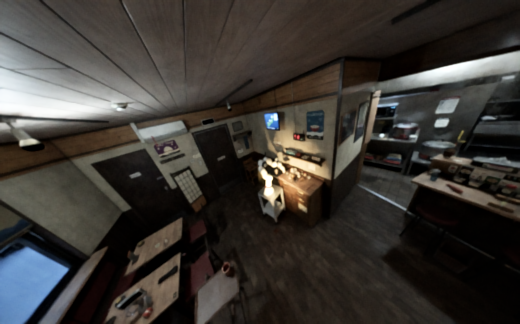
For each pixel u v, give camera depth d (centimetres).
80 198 178.8
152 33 36.2
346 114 154.5
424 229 179.3
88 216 178.5
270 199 211.8
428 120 257.7
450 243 149.9
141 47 40.7
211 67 69.5
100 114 112.3
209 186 339.1
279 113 230.4
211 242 236.3
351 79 142.8
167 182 274.7
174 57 51.0
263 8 36.9
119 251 199.7
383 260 158.7
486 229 132.8
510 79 157.0
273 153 307.0
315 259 175.6
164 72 61.9
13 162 131.5
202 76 79.9
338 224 213.7
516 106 273.2
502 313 109.5
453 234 157.2
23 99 55.0
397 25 74.3
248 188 373.4
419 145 264.1
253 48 59.6
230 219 278.1
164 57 49.3
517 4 89.4
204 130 296.3
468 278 126.2
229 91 151.4
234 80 107.7
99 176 210.3
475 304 116.3
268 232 229.0
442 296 124.3
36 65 37.6
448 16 79.9
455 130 236.0
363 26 64.7
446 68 188.6
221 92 145.7
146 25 33.1
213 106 280.6
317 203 206.7
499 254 129.7
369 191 263.0
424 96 250.5
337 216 227.5
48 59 36.4
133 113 143.0
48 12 24.8
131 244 227.1
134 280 164.7
